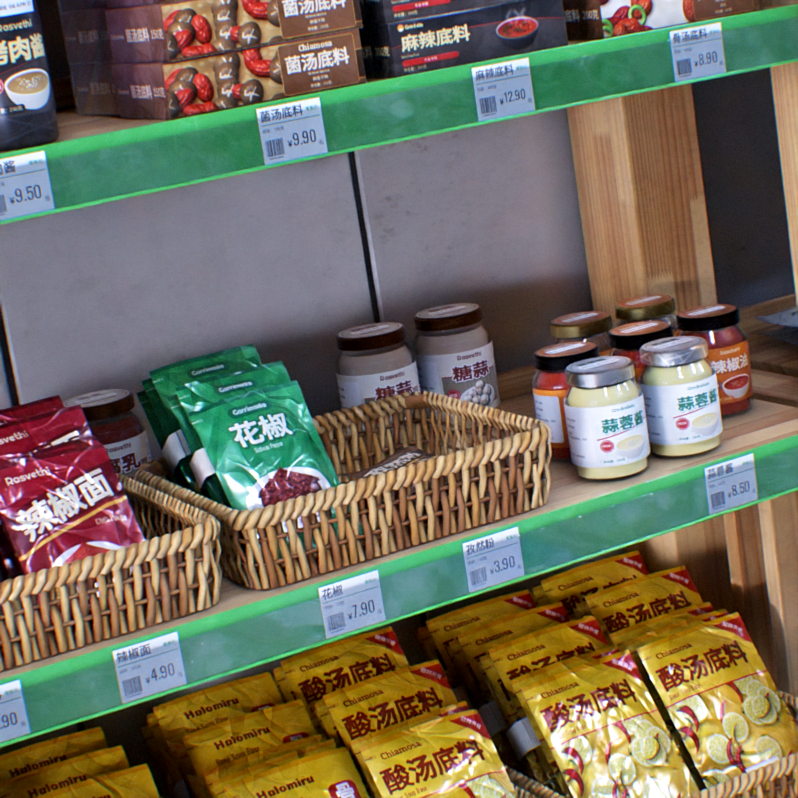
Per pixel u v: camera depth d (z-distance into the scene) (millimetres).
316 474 1820
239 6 1629
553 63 1757
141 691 1644
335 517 1729
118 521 1725
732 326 2047
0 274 2017
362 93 1673
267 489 1799
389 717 2029
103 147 1572
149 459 1981
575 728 2039
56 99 1966
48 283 2042
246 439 1817
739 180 2439
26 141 1568
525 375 2264
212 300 2131
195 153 1609
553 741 2035
